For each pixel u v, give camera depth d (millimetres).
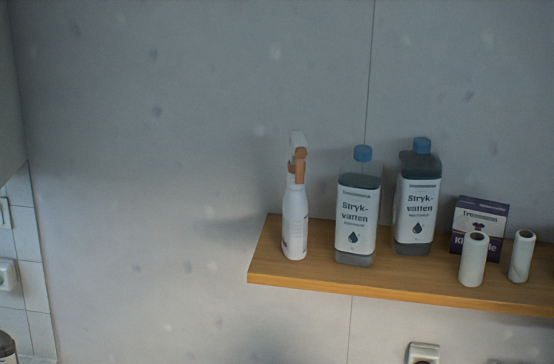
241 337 1945
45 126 1756
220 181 1748
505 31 1492
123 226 1848
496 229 1580
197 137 1706
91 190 1816
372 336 1878
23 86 1718
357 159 1511
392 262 1613
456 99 1571
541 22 1472
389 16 1516
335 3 1521
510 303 1508
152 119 1704
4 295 2001
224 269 1857
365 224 1544
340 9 1525
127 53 1641
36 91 1719
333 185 1706
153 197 1796
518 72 1524
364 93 1597
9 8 1637
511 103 1556
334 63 1578
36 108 1739
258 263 1602
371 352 1900
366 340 1886
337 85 1599
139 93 1680
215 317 1929
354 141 1650
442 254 1639
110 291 1946
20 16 1642
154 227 1835
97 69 1670
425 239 1610
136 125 1717
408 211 1576
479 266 1523
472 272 1528
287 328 1908
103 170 1785
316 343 1915
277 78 1613
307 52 1577
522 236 1542
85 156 1776
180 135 1711
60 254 1918
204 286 1890
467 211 1585
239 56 1604
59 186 1825
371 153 1512
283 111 1645
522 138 1586
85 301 1975
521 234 1539
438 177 1545
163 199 1795
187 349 1992
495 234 1586
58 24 1636
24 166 1806
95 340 2031
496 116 1573
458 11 1489
